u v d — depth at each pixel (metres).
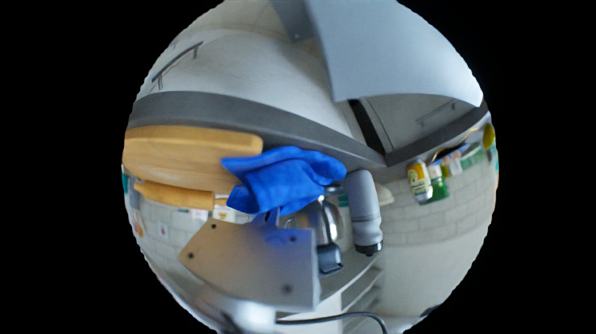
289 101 0.184
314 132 0.127
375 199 0.216
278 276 0.051
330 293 0.320
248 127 0.083
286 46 0.345
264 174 0.098
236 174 0.118
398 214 0.633
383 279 0.534
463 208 0.216
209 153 0.076
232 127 0.078
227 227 0.085
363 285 0.476
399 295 0.339
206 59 0.095
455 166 0.225
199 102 0.057
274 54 0.239
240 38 0.181
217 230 0.078
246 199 0.183
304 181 0.119
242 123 0.079
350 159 0.181
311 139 0.120
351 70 0.055
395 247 0.579
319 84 0.305
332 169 0.150
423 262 0.347
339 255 0.302
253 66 0.165
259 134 0.094
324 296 0.302
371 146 0.904
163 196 0.117
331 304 0.274
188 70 0.069
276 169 0.107
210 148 0.070
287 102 0.180
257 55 0.189
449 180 0.349
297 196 0.113
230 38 0.153
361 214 0.211
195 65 0.079
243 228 0.089
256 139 0.092
